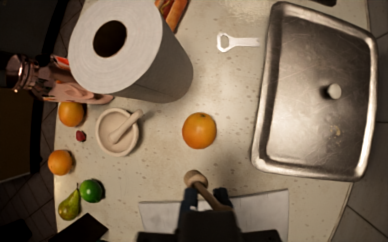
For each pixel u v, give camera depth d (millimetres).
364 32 318
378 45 338
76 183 477
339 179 337
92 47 212
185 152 438
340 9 382
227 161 429
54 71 249
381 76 332
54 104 1495
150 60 204
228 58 422
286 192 400
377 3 315
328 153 343
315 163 347
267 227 407
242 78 420
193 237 77
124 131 405
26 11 958
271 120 355
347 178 334
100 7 210
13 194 1639
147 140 447
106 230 459
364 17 372
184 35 431
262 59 413
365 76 326
